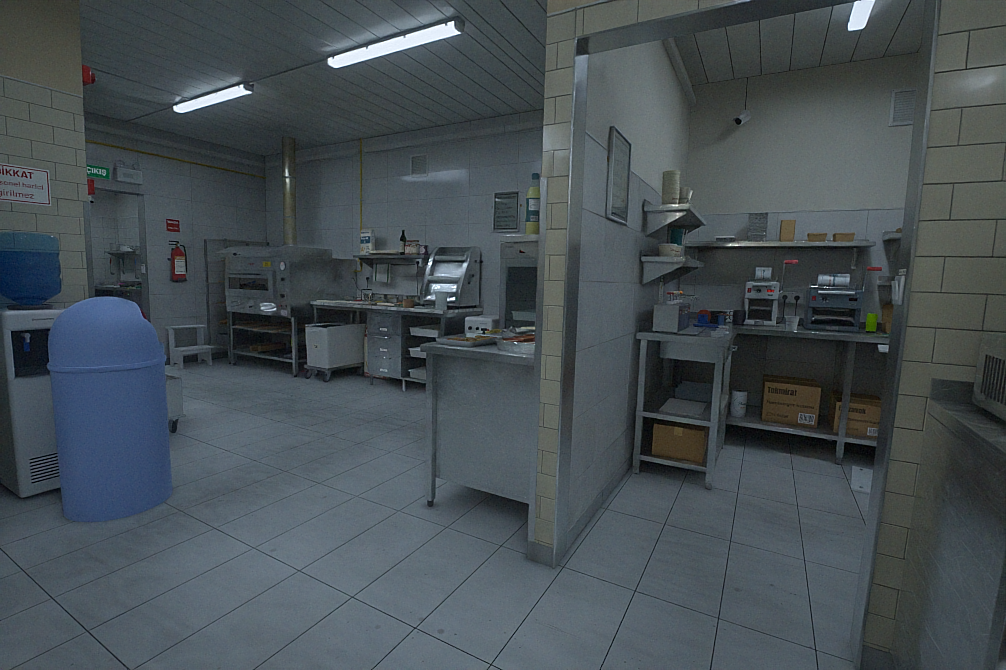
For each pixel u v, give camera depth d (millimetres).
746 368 4004
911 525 1353
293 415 3999
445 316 4616
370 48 3414
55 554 1937
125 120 5308
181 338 6063
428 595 1782
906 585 1340
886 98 3388
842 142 3542
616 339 2548
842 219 3585
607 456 2581
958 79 1237
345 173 6089
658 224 2852
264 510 2381
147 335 2297
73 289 2755
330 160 6202
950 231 1274
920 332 1325
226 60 3755
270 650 1489
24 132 2506
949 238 1276
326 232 6352
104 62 3806
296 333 5423
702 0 1523
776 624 1665
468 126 5133
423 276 5610
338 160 6130
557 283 1859
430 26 3148
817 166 3634
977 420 1099
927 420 1310
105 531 2128
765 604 1772
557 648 1538
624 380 2770
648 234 3010
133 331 2235
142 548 2010
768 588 1868
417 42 3262
